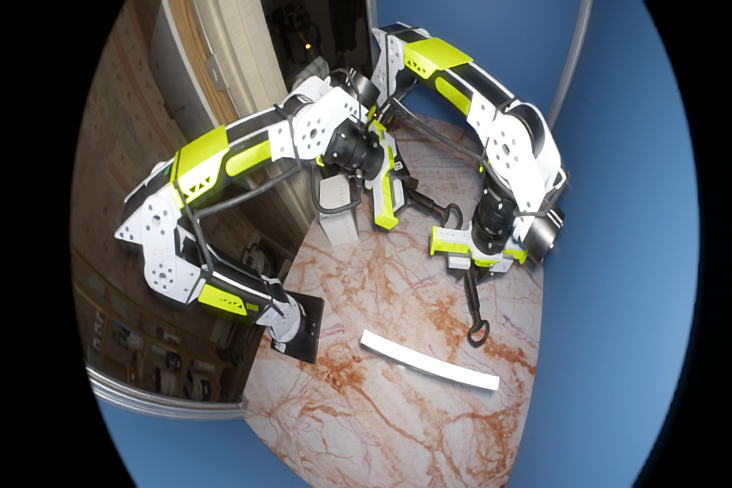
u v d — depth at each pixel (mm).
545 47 359
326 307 498
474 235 283
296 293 502
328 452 342
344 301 502
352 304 498
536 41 367
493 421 338
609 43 128
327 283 526
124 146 279
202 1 141
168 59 203
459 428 347
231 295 226
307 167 615
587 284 258
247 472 208
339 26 1490
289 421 372
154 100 406
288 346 443
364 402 395
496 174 202
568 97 381
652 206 84
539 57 396
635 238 128
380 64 292
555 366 293
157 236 104
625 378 86
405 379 412
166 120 532
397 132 759
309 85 237
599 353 169
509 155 169
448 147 705
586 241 286
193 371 844
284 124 187
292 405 391
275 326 347
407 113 287
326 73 670
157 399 122
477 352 418
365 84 243
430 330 455
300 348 441
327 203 494
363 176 316
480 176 638
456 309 469
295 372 428
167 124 548
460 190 618
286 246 1306
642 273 101
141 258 501
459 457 315
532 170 150
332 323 480
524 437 289
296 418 377
